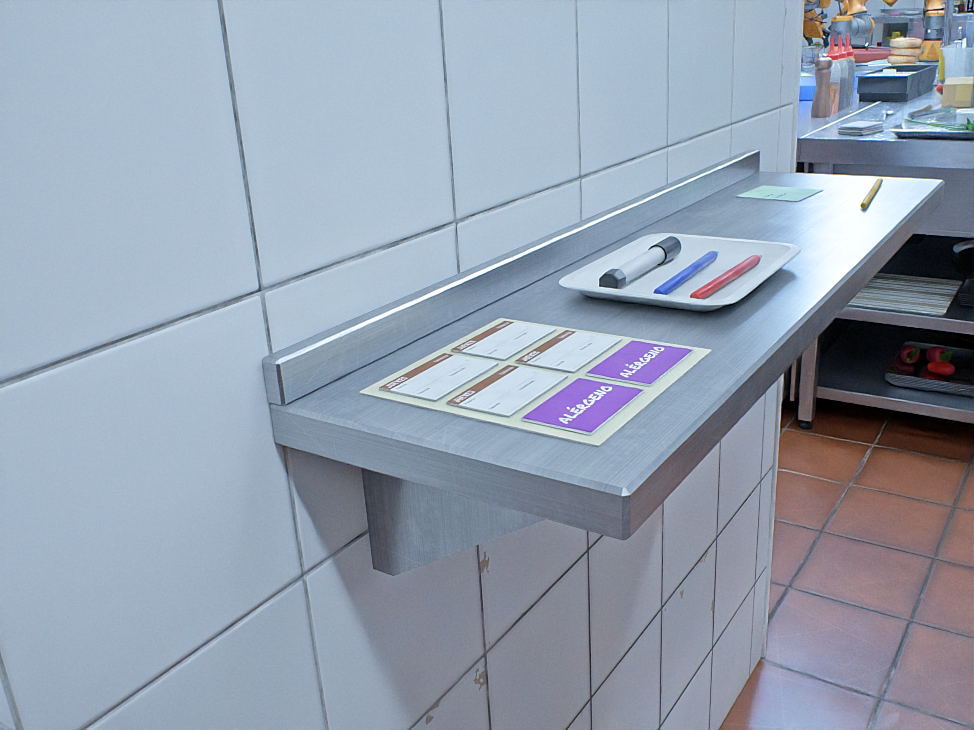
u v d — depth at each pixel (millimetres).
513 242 800
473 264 754
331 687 684
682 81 1046
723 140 1180
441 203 706
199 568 560
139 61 474
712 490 1359
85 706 506
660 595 1243
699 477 1301
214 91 516
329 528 655
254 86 539
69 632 491
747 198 1098
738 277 780
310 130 581
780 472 2446
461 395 570
